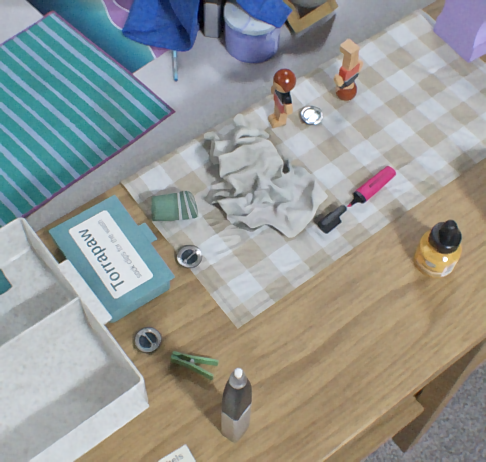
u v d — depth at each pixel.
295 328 0.919
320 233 0.985
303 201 1.001
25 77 1.311
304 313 0.929
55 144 1.241
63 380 0.874
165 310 0.926
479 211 1.010
